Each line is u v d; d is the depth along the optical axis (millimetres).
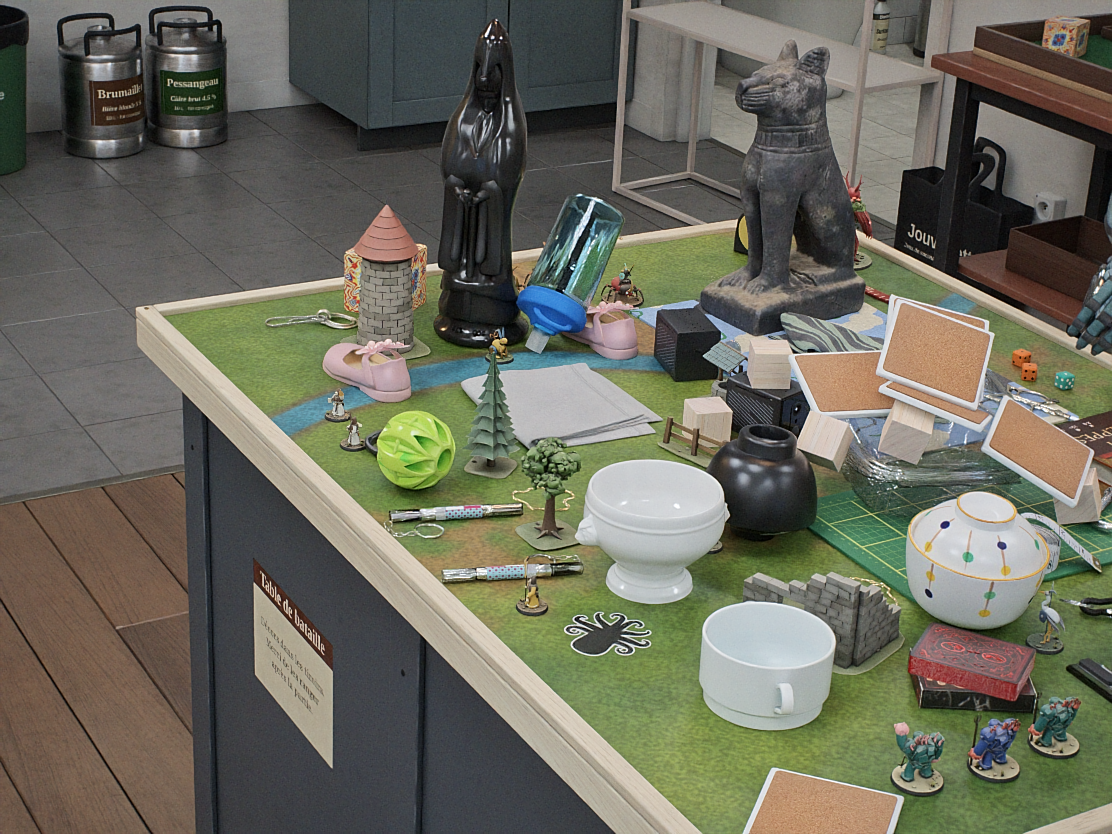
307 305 2369
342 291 2416
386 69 5891
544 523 1856
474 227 2222
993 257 4484
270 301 2375
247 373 2178
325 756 2143
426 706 1889
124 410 4262
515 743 1737
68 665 3333
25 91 5669
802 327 2304
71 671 3316
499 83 2190
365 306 2221
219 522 2317
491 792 1796
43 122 6059
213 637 2406
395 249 2188
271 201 5566
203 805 2525
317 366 2204
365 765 2048
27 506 3846
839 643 1664
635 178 5908
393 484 1948
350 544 1873
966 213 4873
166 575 3623
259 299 2371
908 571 1740
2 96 5572
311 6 6154
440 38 5950
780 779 1508
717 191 5830
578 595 1765
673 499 1814
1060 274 4285
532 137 6245
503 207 2212
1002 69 4180
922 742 1504
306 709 2169
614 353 2255
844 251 2385
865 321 2394
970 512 1724
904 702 1629
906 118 6639
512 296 2259
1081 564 1853
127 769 3070
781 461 1833
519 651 1674
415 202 5615
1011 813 1494
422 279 2374
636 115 6359
